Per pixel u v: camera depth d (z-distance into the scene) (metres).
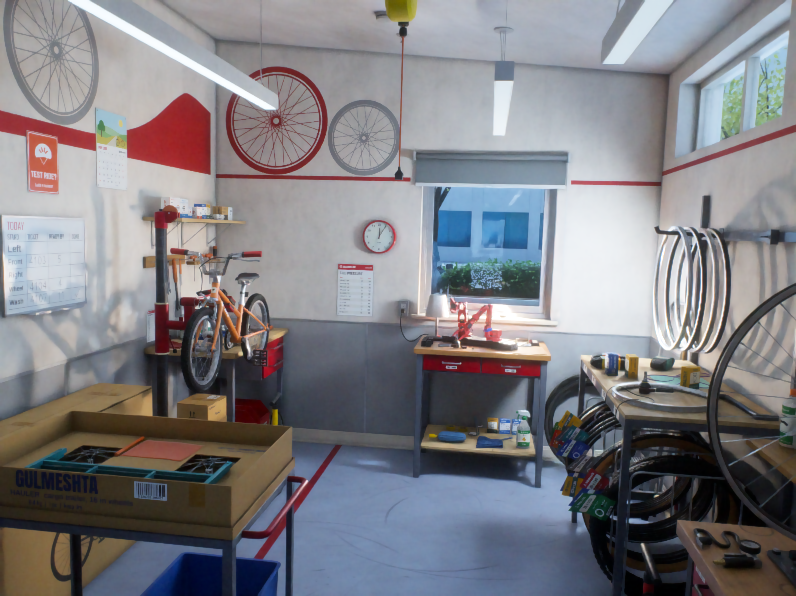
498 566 3.327
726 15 3.302
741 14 3.227
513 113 4.708
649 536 3.309
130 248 3.912
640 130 4.596
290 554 2.472
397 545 3.517
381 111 4.841
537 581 3.194
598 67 4.536
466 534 3.669
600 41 3.952
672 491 3.453
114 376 3.800
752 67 3.431
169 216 3.715
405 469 4.639
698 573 1.682
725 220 3.323
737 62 3.584
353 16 4.004
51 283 3.196
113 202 3.715
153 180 4.143
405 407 5.041
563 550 3.515
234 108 4.999
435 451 5.018
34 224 3.059
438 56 4.720
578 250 4.739
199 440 2.466
